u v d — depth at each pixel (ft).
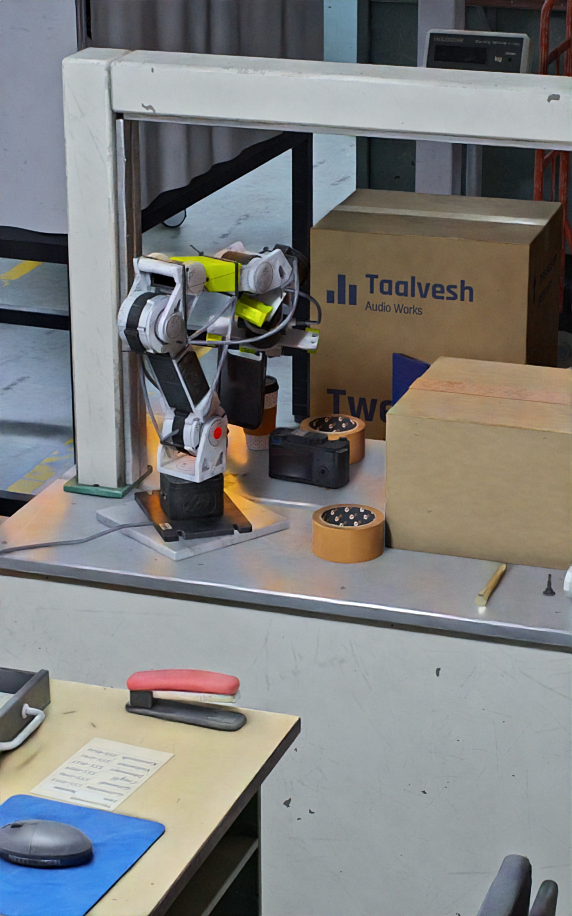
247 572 10.493
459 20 19.732
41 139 15.160
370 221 16.206
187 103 10.610
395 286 16.004
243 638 10.458
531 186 24.125
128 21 15.389
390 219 16.257
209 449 10.809
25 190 15.363
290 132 18.611
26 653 10.869
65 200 15.254
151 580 10.472
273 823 10.725
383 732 10.378
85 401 11.285
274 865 10.797
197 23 16.498
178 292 10.391
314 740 10.509
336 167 28.908
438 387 10.868
